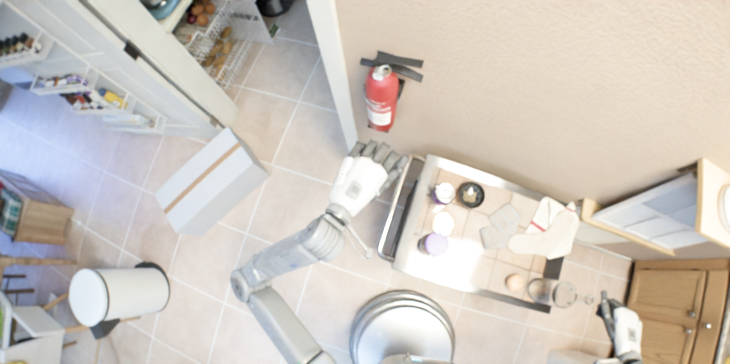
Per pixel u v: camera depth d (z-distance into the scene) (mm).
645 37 382
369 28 633
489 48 576
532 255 1034
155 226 1832
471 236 1039
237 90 2019
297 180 1919
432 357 1495
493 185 1073
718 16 272
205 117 1613
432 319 1530
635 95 516
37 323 1054
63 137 1921
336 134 1979
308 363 781
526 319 1810
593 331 1801
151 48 1051
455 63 663
